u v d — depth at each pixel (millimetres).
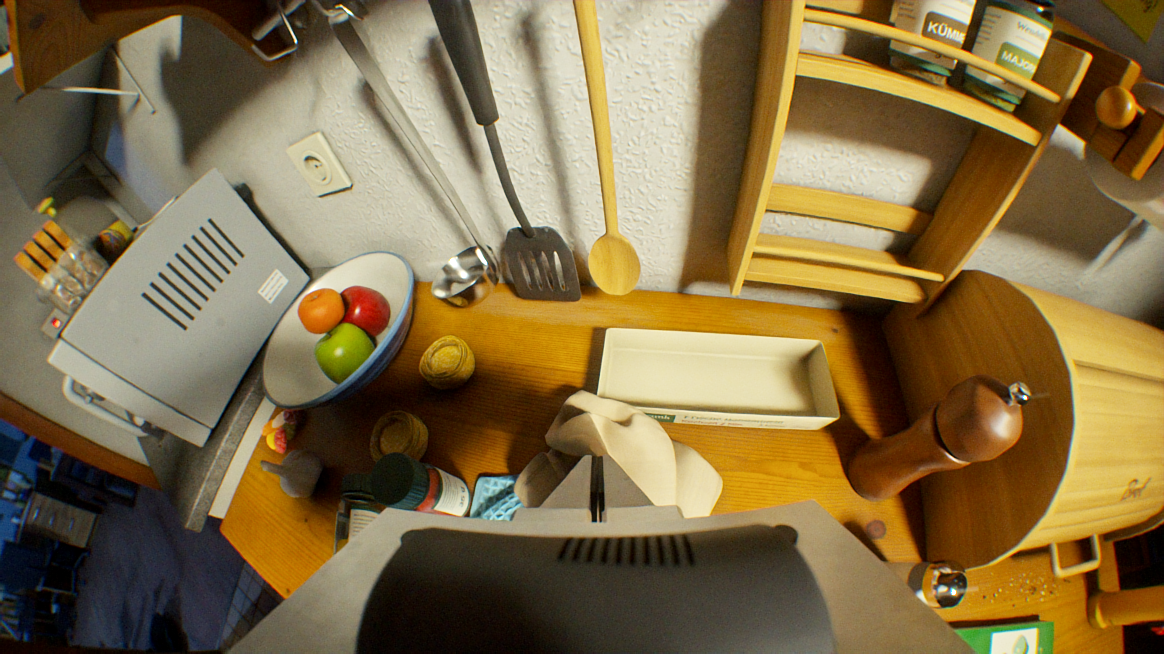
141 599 870
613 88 210
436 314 430
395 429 316
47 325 306
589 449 152
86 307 156
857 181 200
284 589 242
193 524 267
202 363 309
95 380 170
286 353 373
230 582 969
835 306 319
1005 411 87
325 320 323
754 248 231
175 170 350
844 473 222
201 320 304
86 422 432
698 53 170
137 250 207
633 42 176
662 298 373
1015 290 109
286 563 259
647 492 221
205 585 956
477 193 329
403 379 377
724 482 247
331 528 280
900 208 192
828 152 193
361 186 347
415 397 358
